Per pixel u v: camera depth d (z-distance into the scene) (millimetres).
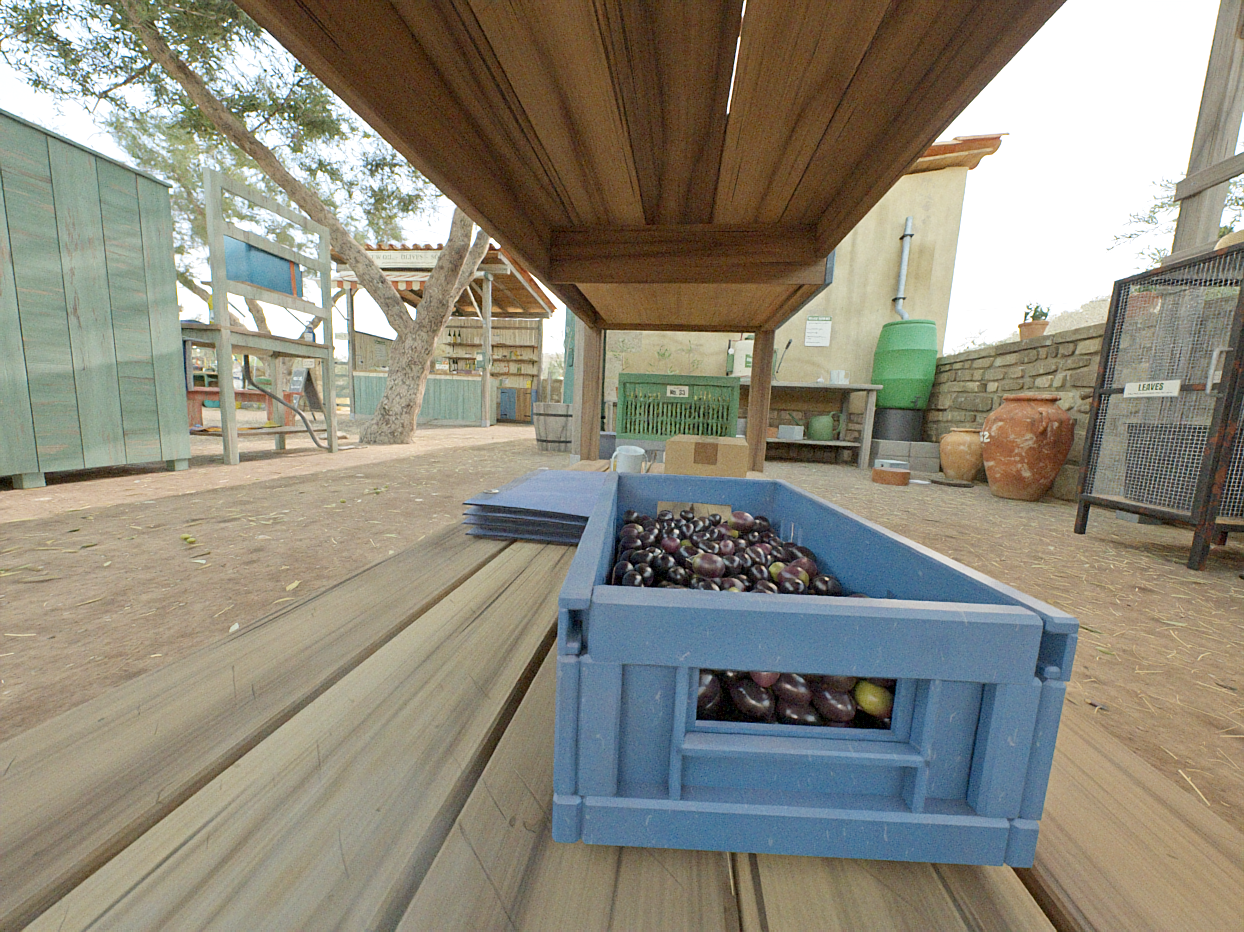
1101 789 208
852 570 278
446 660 287
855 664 150
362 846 166
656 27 408
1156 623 891
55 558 961
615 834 159
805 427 4098
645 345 4221
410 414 3811
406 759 207
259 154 2973
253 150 2945
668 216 803
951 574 193
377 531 1261
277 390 2943
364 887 152
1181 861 175
